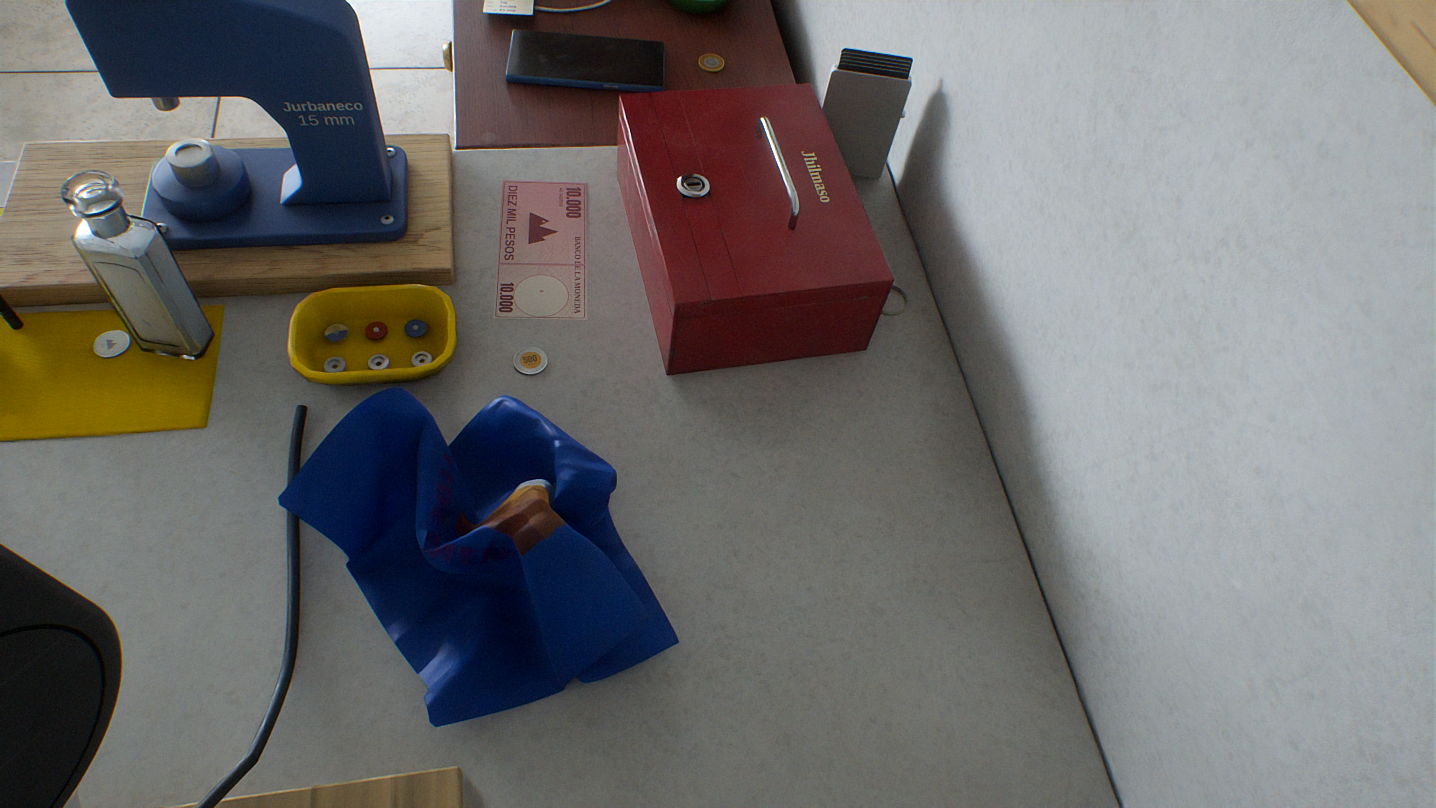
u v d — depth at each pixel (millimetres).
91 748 170
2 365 615
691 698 547
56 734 159
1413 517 348
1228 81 423
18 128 1795
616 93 948
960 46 672
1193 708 477
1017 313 621
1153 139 475
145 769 495
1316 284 383
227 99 1899
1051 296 579
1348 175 365
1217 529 450
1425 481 342
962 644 583
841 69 720
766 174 678
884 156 783
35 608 143
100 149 699
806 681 560
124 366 624
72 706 160
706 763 528
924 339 713
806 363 689
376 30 2065
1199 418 457
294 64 582
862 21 856
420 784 492
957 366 703
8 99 1833
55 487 574
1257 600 428
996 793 537
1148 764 517
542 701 537
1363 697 376
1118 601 533
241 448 602
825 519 620
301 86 596
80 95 1860
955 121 689
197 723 510
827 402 672
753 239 642
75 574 547
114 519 567
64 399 606
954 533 625
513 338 672
